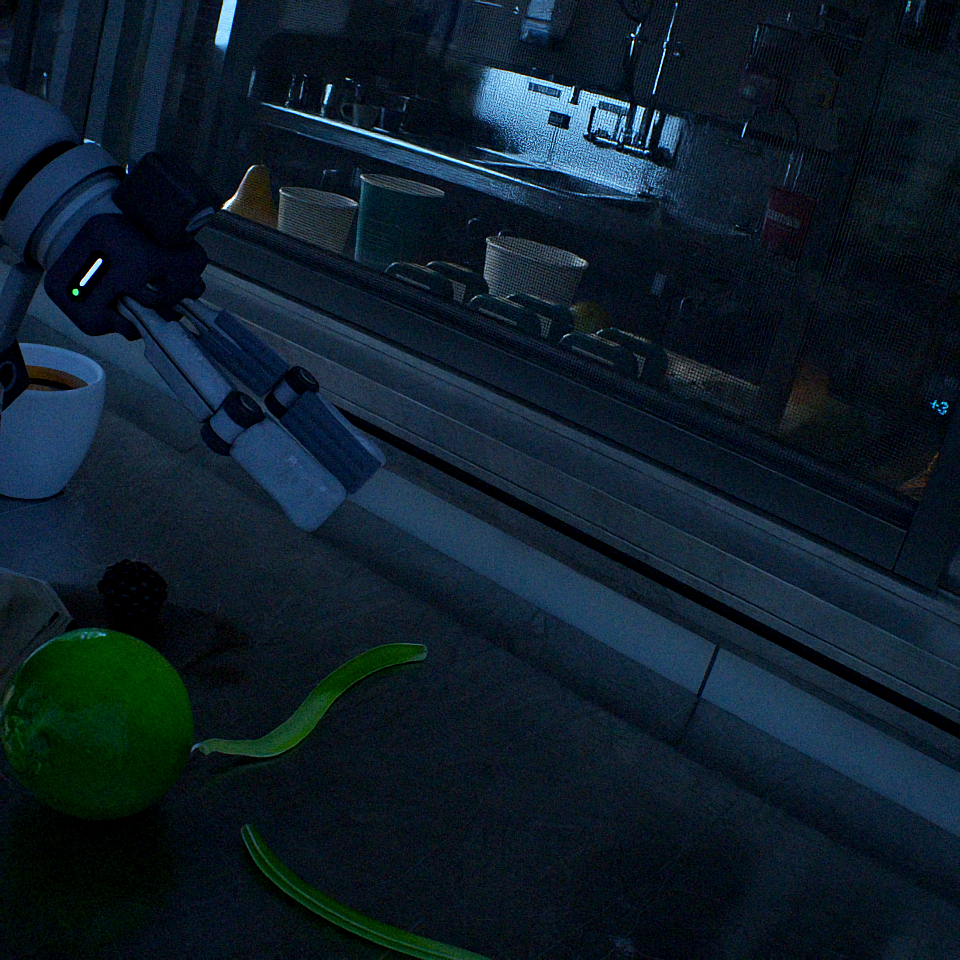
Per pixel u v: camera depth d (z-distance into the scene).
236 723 0.373
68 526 0.471
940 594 0.455
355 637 0.445
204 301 0.623
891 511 0.458
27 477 0.470
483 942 0.303
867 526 0.461
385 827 0.341
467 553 0.594
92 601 0.421
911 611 0.439
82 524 0.475
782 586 0.440
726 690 0.513
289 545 0.505
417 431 0.543
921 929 0.342
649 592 0.479
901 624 0.425
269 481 0.331
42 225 0.340
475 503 0.528
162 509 0.508
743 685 0.507
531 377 0.554
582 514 0.493
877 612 0.431
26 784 0.289
